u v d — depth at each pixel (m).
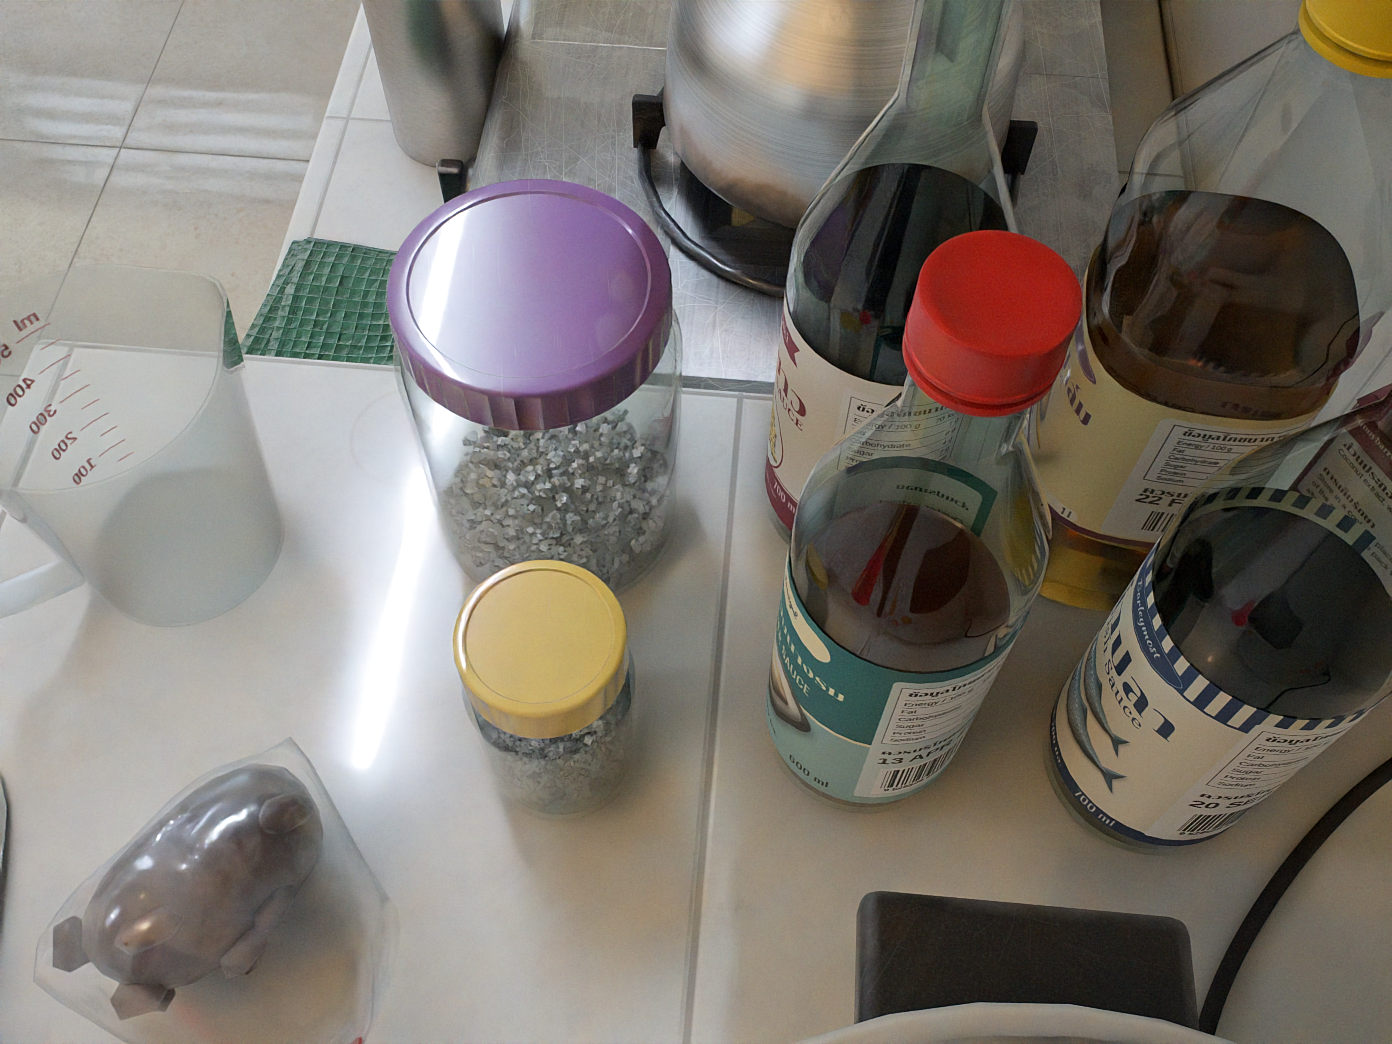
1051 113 0.808
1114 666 0.404
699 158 0.707
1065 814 0.478
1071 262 0.747
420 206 0.896
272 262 1.720
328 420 0.563
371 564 0.528
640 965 0.450
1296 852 0.466
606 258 0.424
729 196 0.706
